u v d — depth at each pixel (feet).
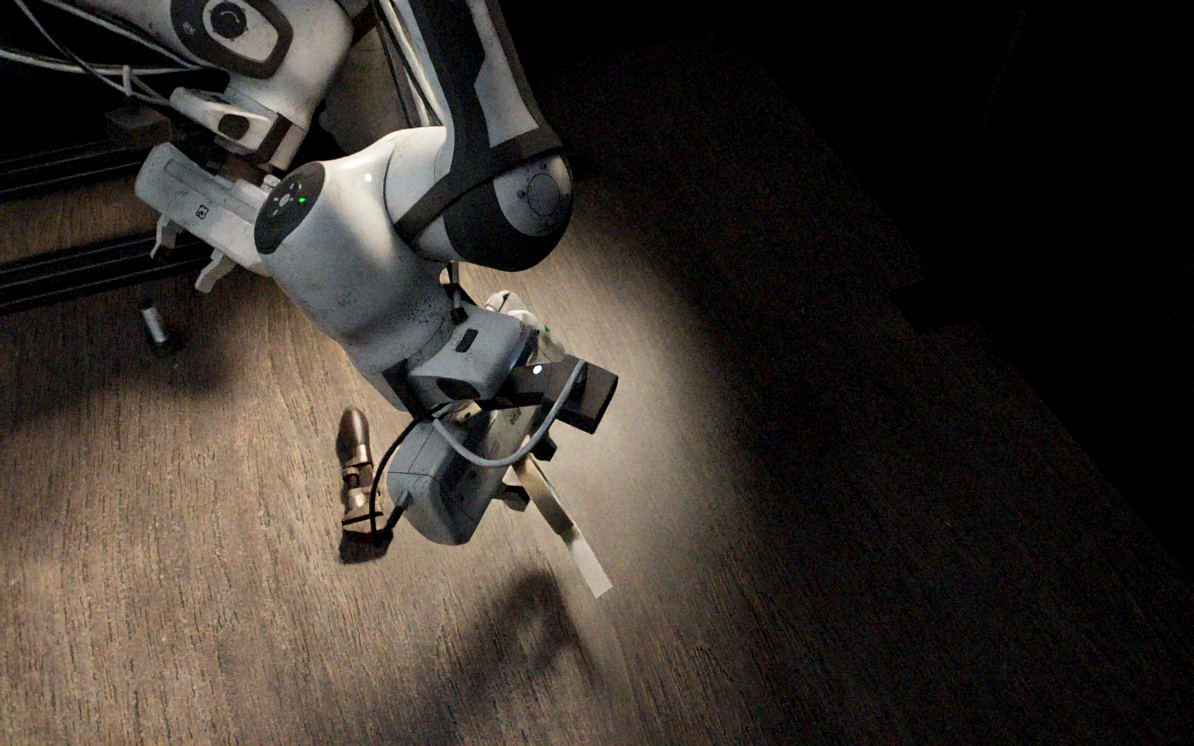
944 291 3.663
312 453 3.270
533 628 2.865
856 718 2.688
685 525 3.080
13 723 2.702
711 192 4.098
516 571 2.984
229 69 3.204
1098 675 2.759
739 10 10.213
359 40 3.643
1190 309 6.894
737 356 3.523
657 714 2.700
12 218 4.037
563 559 3.008
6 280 3.614
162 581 2.974
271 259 2.208
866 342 3.559
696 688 2.746
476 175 2.123
